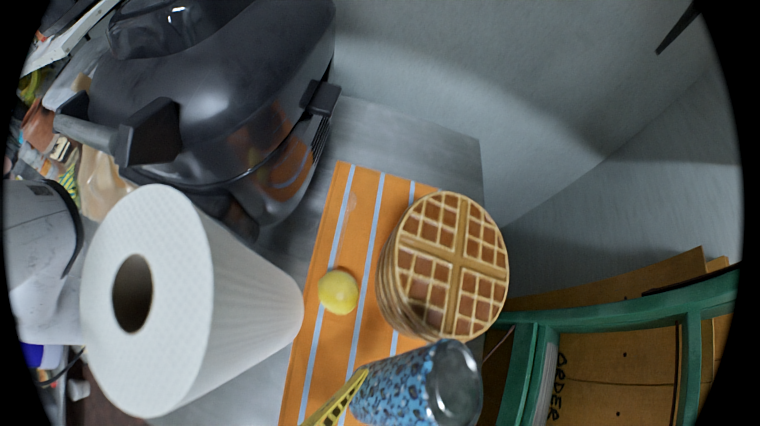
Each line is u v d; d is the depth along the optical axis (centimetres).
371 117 51.0
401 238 25.6
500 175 77.4
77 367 54.2
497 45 39.7
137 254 8.3
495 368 52.4
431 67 49.2
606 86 34.8
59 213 7.3
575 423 23.1
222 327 9.4
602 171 53.7
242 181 20.8
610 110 39.0
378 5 38.8
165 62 12.5
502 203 93.0
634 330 20.1
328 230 39.5
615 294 26.7
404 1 37.1
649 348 15.9
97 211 26.9
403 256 24.7
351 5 39.5
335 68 54.6
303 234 38.5
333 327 33.8
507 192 85.2
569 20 28.2
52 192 7.0
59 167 28.9
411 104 60.6
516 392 31.0
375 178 45.0
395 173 46.3
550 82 41.7
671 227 26.4
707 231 15.1
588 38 28.8
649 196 34.6
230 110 14.8
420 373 12.0
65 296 9.5
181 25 11.7
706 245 15.1
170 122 12.1
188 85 12.8
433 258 25.0
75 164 31.3
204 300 8.5
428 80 52.6
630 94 32.1
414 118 53.3
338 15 41.9
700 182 17.6
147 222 9.0
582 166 59.6
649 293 14.5
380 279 32.4
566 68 37.0
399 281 23.5
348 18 42.3
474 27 38.0
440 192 28.5
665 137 28.5
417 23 40.7
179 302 8.2
